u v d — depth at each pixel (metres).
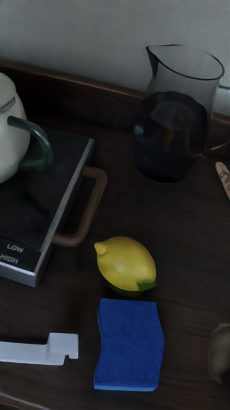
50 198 0.467
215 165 0.621
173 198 0.559
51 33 0.584
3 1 0.554
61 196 0.472
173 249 0.498
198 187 0.581
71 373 0.373
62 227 0.497
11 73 0.611
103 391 0.365
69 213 0.514
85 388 0.364
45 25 0.575
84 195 0.539
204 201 0.564
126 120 0.630
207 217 0.544
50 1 0.541
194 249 0.503
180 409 0.360
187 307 0.444
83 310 0.424
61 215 0.460
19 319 0.405
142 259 0.415
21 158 0.458
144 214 0.531
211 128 0.599
